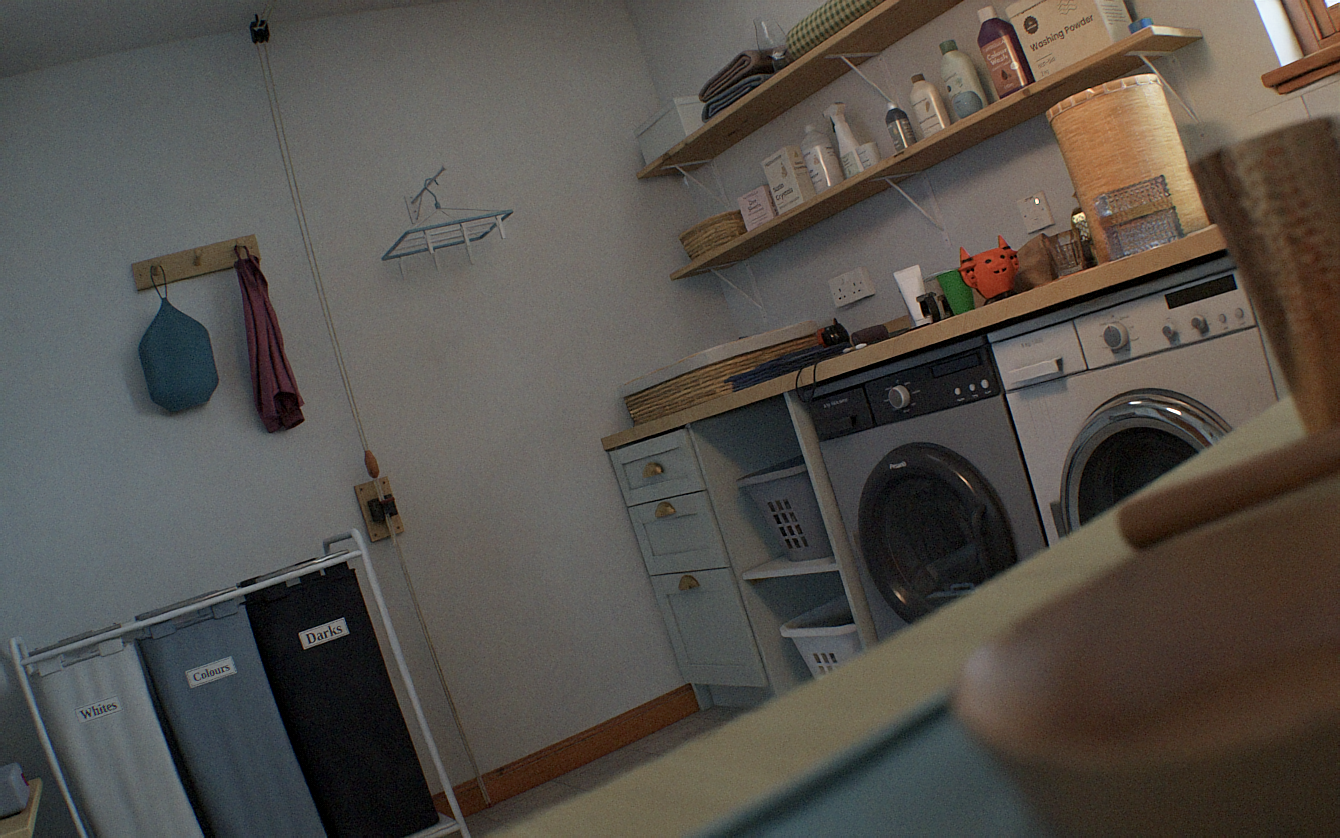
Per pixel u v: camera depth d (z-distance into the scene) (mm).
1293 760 128
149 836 2176
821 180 2984
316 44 3117
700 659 3271
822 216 3159
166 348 2663
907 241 2986
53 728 2121
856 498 2579
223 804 2286
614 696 3266
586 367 3413
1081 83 2251
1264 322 474
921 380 2304
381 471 3023
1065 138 2001
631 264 3561
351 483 2972
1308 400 461
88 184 2695
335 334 2950
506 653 3117
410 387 3109
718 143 3393
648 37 3686
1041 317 1989
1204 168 466
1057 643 236
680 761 355
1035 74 2268
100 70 2747
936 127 2620
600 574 3315
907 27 2695
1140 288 1786
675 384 3102
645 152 3505
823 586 3145
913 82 2646
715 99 3146
